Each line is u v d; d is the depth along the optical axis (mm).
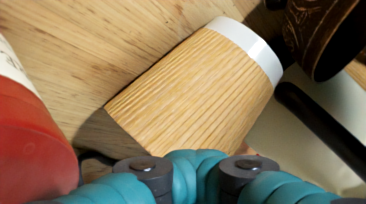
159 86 231
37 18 179
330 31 241
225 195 87
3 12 163
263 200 76
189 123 222
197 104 224
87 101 254
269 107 380
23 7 169
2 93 106
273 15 347
